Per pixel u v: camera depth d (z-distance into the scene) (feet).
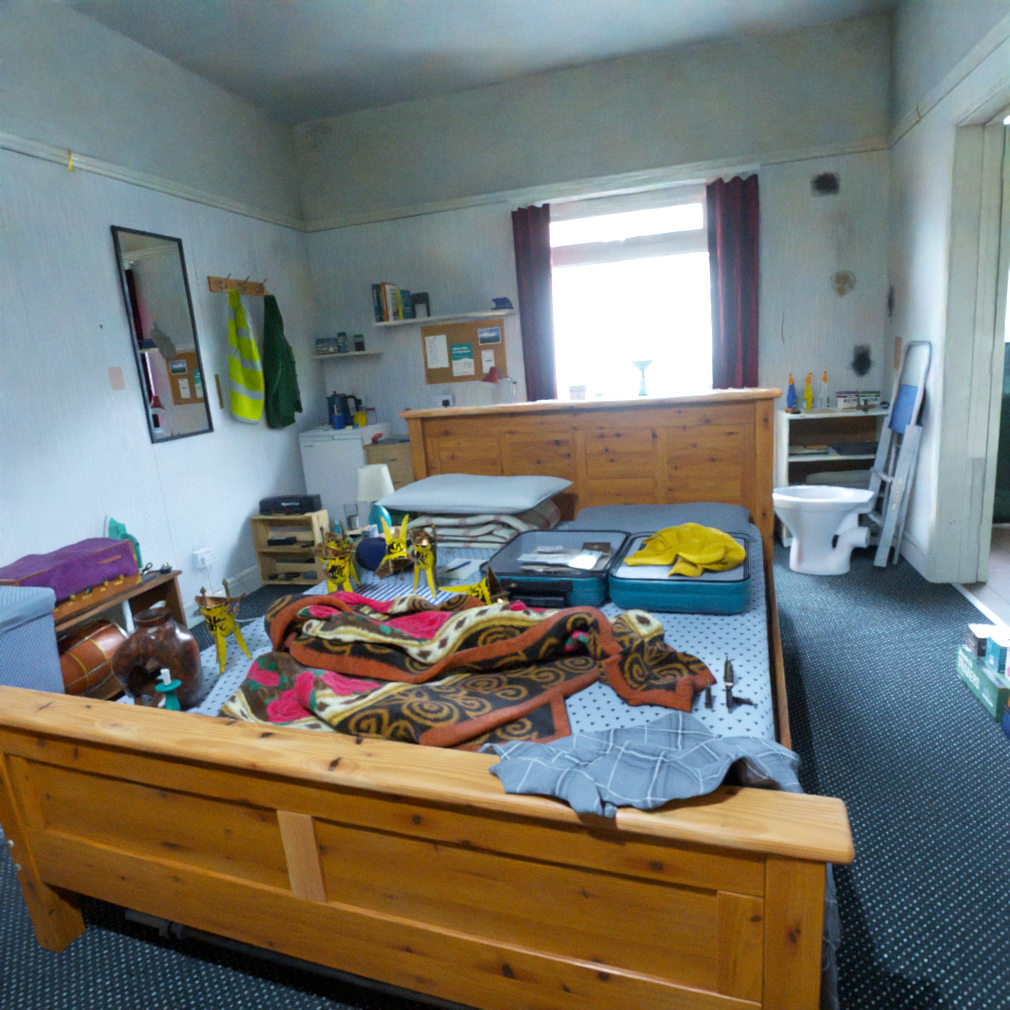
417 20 10.549
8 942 4.926
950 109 9.116
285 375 13.258
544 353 13.892
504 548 7.355
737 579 5.879
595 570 6.969
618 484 9.604
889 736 6.580
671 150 12.797
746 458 8.904
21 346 8.446
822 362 13.004
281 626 5.434
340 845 3.593
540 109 13.211
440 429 10.308
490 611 5.398
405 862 3.462
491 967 3.399
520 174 13.598
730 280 12.981
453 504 8.601
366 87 12.948
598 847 3.003
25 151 8.452
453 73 12.666
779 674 5.947
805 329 12.943
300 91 12.840
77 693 8.270
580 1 10.379
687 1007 3.050
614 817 2.891
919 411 10.852
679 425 9.095
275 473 13.780
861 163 12.051
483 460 10.221
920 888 4.742
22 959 4.763
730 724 4.235
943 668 7.776
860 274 12.480
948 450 9.895
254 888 3.881
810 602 10.062
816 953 2.739
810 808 2.807
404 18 10.449
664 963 3.069
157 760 3.899
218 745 3.703
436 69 12.423
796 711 7.183
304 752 3.568
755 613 5.924
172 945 4.813
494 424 9.992
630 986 3.131
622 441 9.438
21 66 8.440
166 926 4.831
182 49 10.730
